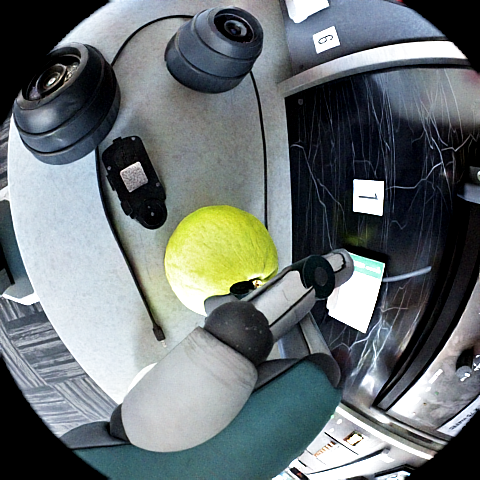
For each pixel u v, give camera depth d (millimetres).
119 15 55
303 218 251
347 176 183
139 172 120
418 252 136
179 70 118
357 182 174
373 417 189
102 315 138
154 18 82
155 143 141
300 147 222
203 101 156
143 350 171
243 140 196
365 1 58
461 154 78
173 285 130
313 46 144
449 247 103
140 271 159
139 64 102
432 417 70
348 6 77
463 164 80
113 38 70
